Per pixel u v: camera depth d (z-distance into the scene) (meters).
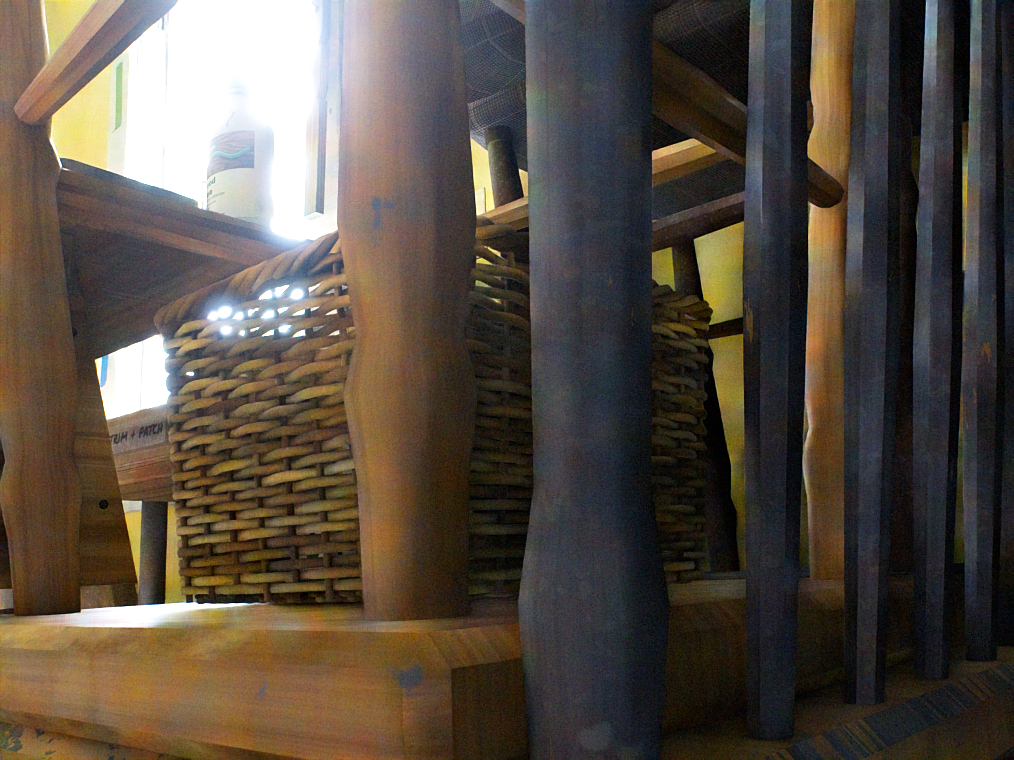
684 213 0.711
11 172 0.494
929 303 0.351
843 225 0.507
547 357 0.191
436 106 0.257
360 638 0.205
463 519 0.257
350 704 0.196
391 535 0.248
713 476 1.003
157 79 2.440
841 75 0.526
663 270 1.232
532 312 0.197
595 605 0.178
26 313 0.475
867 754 0.247
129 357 2.258
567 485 0.186
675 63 0.373
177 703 0.242
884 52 0.306
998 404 0.398
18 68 0.507
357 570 0.360
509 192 0.847
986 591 0.388
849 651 0.293
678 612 0.263
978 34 0.424
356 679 0.195
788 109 0.251
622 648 0.179
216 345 0.424
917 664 0.341
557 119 0.193
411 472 0.248
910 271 0.589
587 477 0.184
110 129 2.432
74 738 0.295
